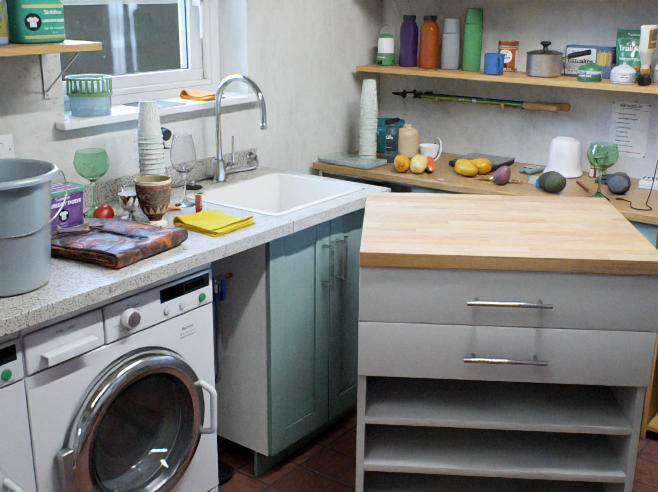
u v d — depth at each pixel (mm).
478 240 2206
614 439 2399
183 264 2143
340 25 3546
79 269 2050
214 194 2847
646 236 2773
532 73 3233
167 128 2860
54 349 1912
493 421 2263
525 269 2084
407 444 2430
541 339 2150
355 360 3033
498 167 3389
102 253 2057
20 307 1806
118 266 2041
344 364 2974
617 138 3278
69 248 2112
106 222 2301
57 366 1933
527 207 2542
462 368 2192
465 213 2469
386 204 2565
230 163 2989
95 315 1992
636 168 3263
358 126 3797
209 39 3135
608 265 2065
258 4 3112
